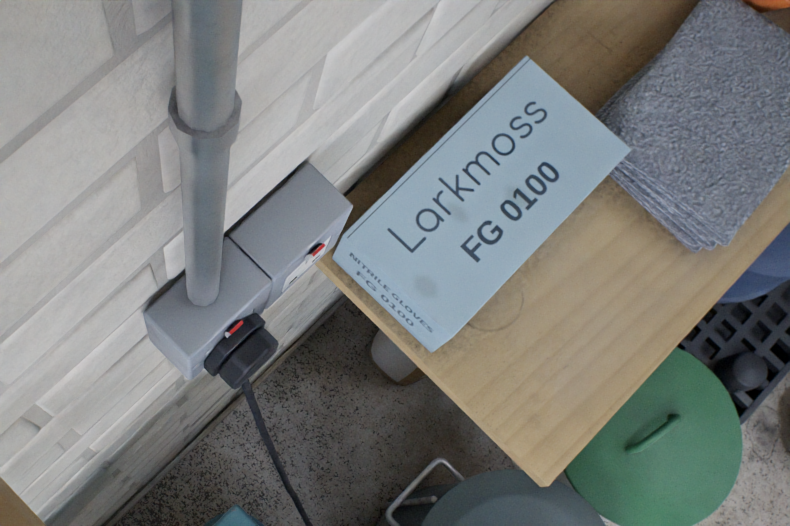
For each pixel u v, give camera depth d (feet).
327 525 5.736
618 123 2.746
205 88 0.972
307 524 3.536
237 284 1.942
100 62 0.947
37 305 1.411
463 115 2.869
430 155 2.583
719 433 5.010
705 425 5.012
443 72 2.462
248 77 1.311
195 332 1.913
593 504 4.874
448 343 2.711
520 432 2.672
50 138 0.992
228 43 0.897
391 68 1.958
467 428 5.936
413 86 2.292
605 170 2.616
